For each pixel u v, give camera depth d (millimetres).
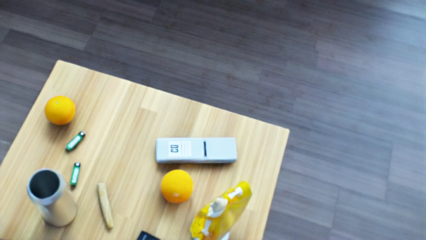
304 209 1461
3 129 1593
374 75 1684
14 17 1813
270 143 1111
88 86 1185
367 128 1588
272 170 1080
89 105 1160
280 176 1511
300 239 1418
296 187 1493
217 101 1638
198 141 1087
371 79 1676
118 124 1136
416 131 1582
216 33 1773
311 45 1745
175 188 1002
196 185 1064
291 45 1746
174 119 1141
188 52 1734
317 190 1489
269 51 1734
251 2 1841
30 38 1766
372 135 1576
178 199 1006
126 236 1012
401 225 1436
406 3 1835
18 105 1635
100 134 1124
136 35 1770
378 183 1498
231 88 1662
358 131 1583
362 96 1644
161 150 1077
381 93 1650
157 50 1738
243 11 1821
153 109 1154
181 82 1675
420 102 1632
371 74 1686
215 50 1737
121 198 1051
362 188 1491
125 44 1752
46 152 1103
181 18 1806
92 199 1050
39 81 1679
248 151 1101
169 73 1692
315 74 1687
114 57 1725
